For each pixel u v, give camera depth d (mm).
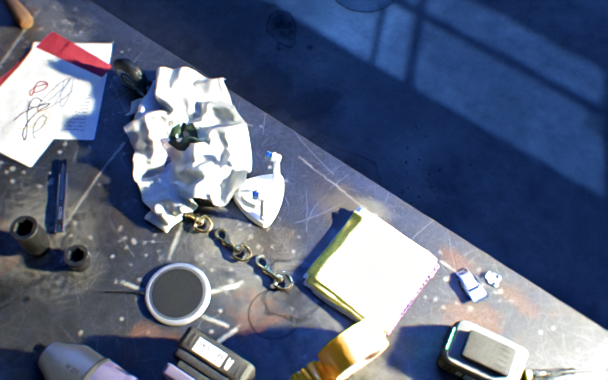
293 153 1123
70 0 1269
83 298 994
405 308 987
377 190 1095
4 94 1159
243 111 1161
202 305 987
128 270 1017
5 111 1144
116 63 1131
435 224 1069
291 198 1083
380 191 1094
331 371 893
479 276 1029
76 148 1116
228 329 979
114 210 1064
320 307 998
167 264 1024
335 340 885
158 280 1003
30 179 1086
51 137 1122
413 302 1006
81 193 1077
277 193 1066
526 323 996
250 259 1031
